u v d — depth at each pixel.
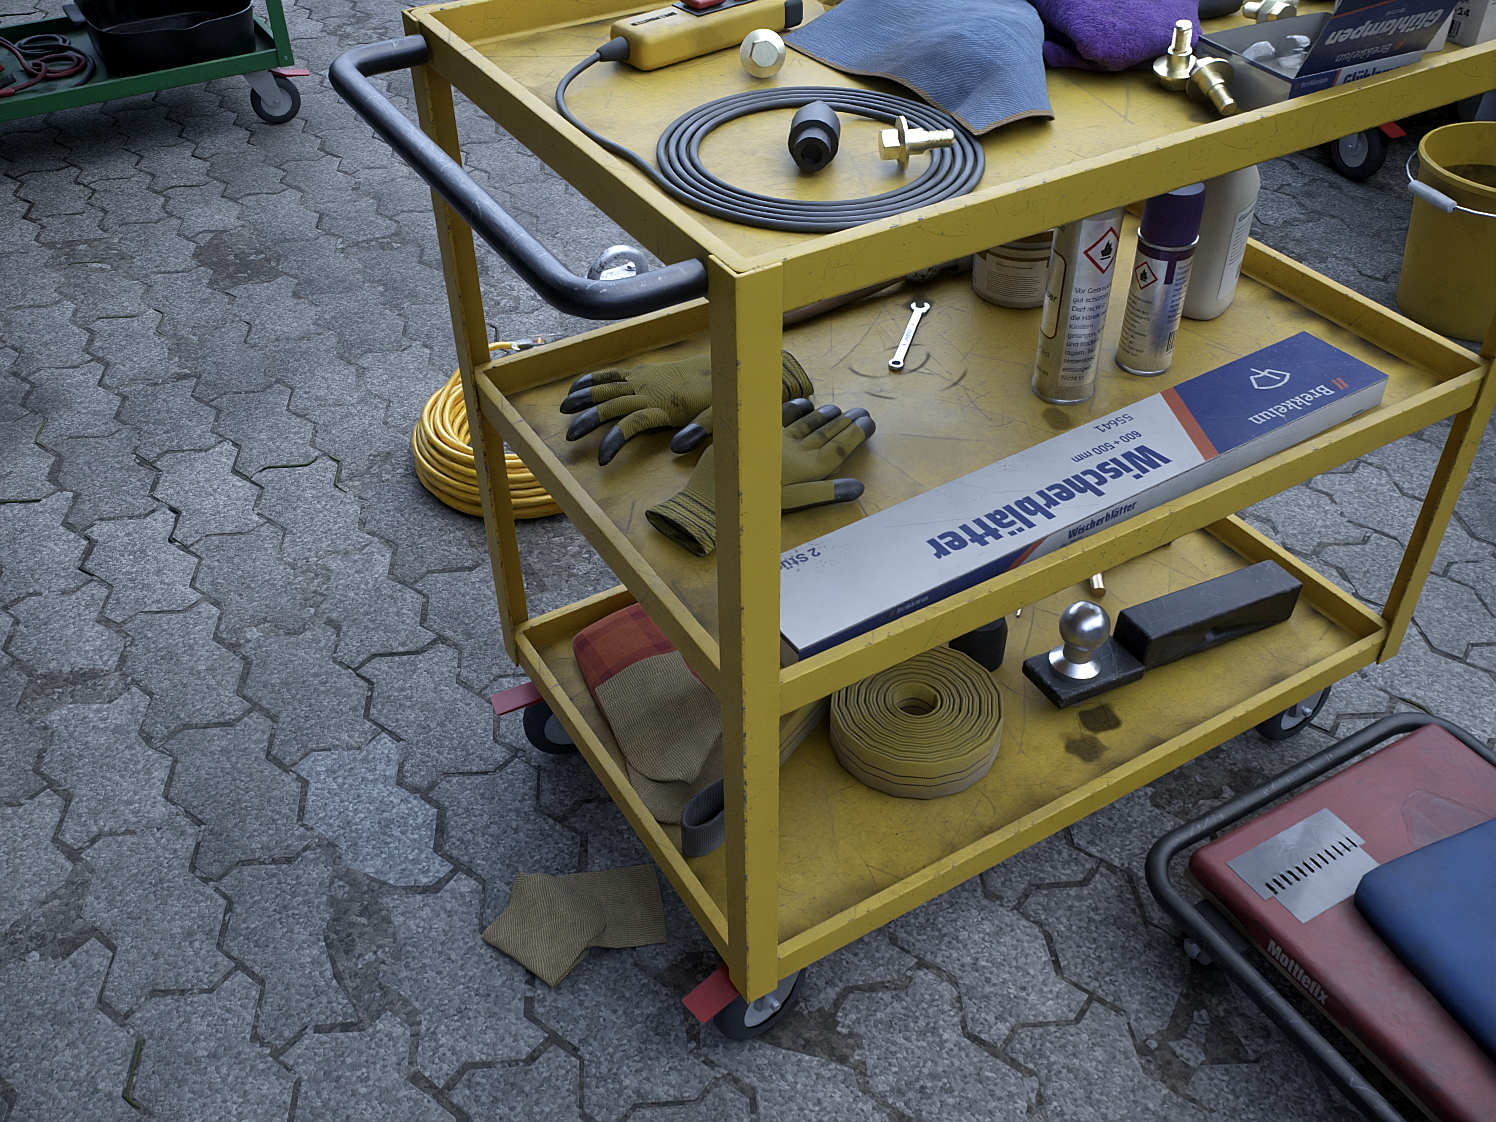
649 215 0.811
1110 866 1.428
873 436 1.233
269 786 1.518
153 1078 1.254
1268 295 1.419
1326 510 1.878
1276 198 2.610
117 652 1.687
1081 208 0.850
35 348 2.234
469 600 1.753
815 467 1.160
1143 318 1.270
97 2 2.951
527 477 1.832
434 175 0.865
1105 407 1.265
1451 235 2.121
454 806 1.495
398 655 1.680
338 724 1.590
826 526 1.134
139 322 2.295
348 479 1.955
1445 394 1.224
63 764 1.546
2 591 1.776
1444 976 1.169
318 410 2.088
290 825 1.476
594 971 1.337
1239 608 1.449
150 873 1.430
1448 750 1.393
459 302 1.198
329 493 1.928
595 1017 1.298
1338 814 1.331
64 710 1.610
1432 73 0.960
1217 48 0.985
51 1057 1.272
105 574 1.798
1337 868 1.282
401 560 1.815
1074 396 1.263
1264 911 1.247
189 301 2.347
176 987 1.327
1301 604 1.533
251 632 1.711
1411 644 1.675
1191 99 0.986
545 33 1.112
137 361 2.201
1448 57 0.969
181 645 1.694
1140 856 1.435
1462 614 1.715
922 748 1.306
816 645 0.988
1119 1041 1.273
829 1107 1.228
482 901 1.402
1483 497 1.896
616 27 1.044
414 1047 1.277
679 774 1.327
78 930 1.379
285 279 2.402
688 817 1.266
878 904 1.195
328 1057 1.269
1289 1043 1.271
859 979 1.326
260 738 1.573
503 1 1.089
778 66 1.030
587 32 1.113
